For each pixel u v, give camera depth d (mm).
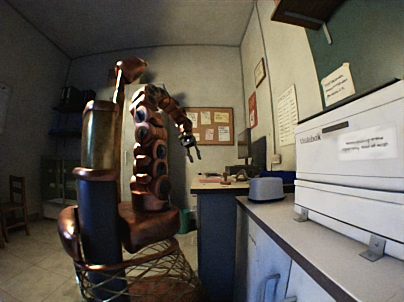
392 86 150
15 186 1438
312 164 365
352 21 479
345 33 542
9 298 417
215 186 893
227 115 2413
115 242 439
